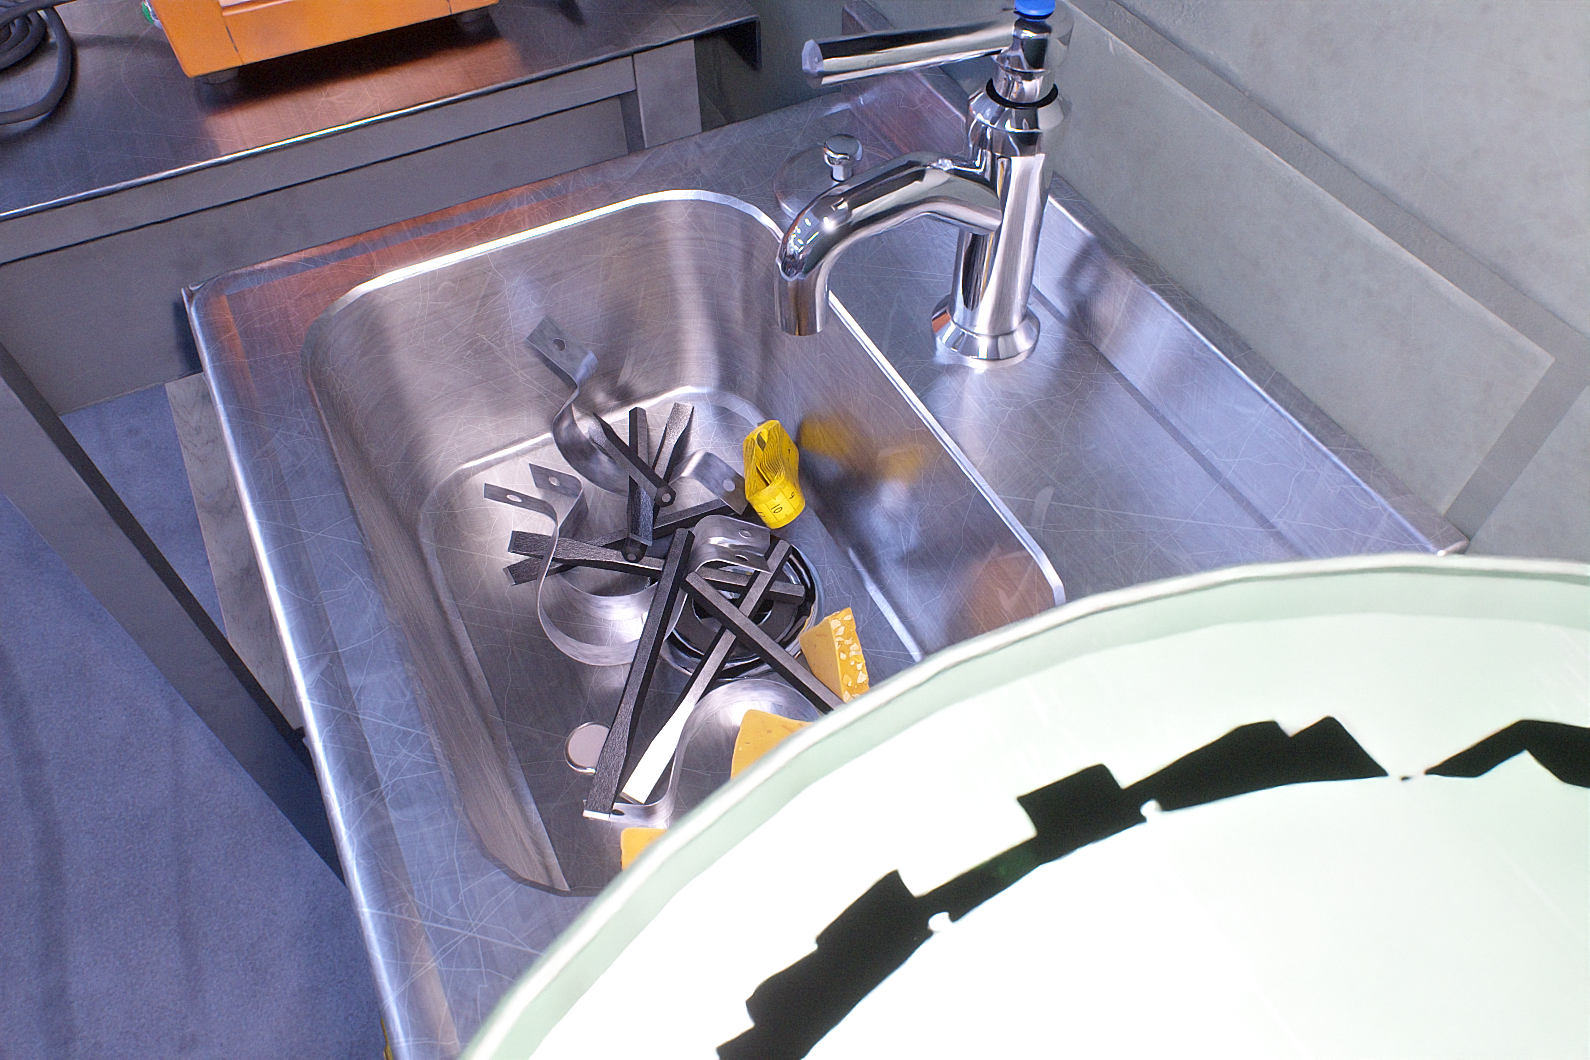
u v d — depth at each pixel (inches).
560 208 22.16
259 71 24.72
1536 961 6.68
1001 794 7.33
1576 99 11.55
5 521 61.86
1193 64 16.02
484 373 23.20
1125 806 7.28
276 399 19.02
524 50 25.17
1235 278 16.75
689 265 23.56
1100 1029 6.46
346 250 21.34
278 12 23.64
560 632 21.21
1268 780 7.38
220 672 34.57
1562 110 11.71
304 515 17.48
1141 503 17.42
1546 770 7.41
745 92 31.01
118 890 49.21
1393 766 7.43
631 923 6.55
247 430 18.51
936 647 20.93
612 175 22.76
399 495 22.76
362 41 25.46
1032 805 7.29
